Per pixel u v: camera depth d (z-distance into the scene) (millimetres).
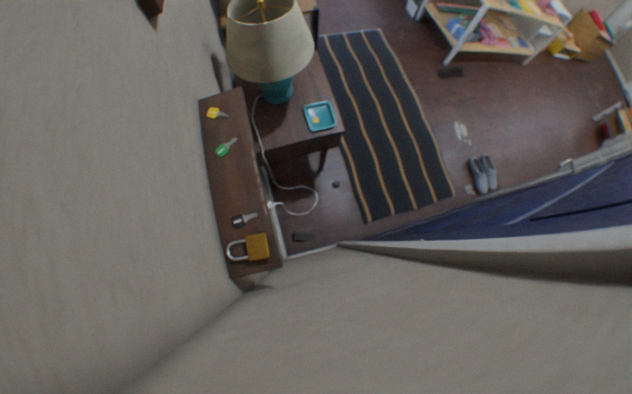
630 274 51
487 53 1825
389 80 1738
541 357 59
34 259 87
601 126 1744
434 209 1588
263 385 119
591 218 162
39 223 97
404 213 1586
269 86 901
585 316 60
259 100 1043
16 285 67
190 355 181
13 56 66
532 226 268
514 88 1765
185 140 394
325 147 1156
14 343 51
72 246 123
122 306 157
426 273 272
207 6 765
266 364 148
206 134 490
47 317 83
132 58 239
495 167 1637
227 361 162
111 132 194
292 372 130
